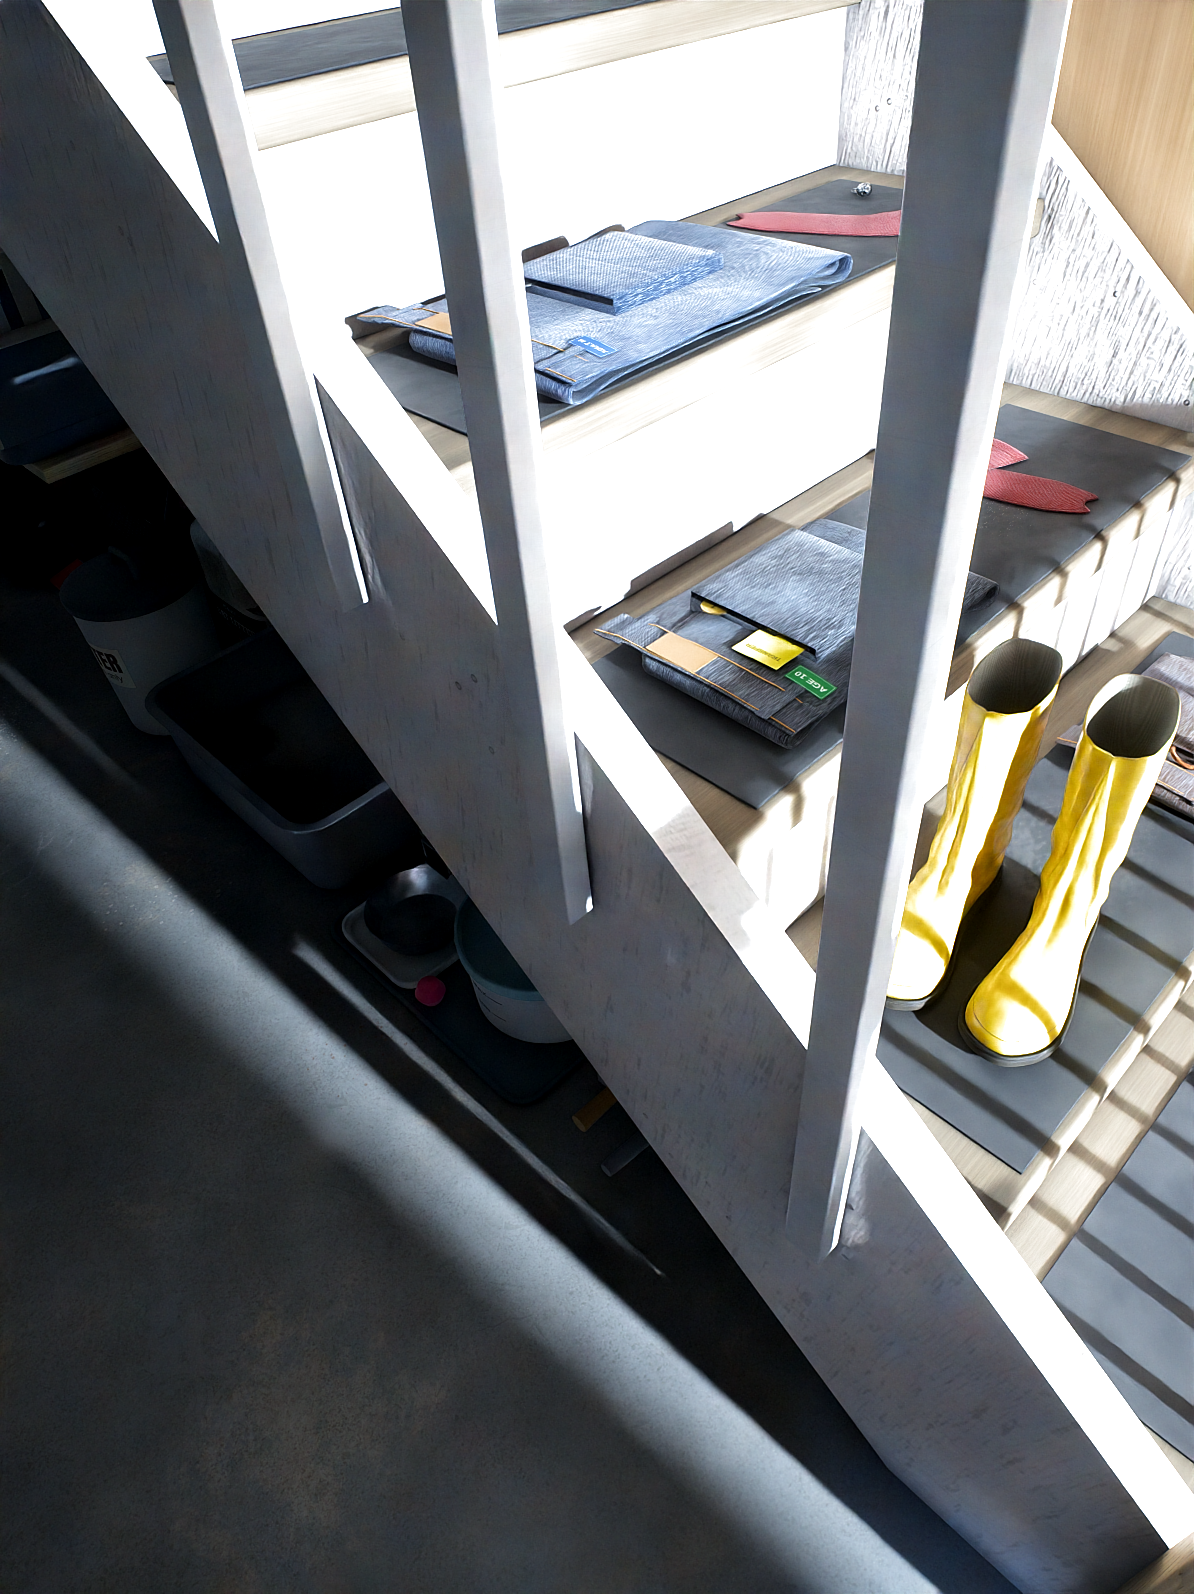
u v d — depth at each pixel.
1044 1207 0.931
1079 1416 0.672
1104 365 1.160
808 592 0.878
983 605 0.891
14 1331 1.103
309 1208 1.184
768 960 0.680
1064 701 1.123
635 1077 0.906
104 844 1.637
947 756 1.009
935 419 0.345
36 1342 1.094
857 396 1.071
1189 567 1.209
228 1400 1.042
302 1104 1.282
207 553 1.801
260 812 1.448
